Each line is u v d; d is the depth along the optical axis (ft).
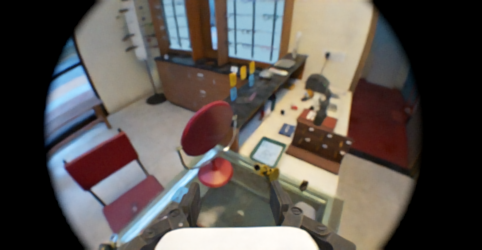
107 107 8.179
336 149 2.448
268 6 4.581
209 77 6.220
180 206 0.467
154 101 9.165
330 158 2.599
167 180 5.320
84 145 6.634
